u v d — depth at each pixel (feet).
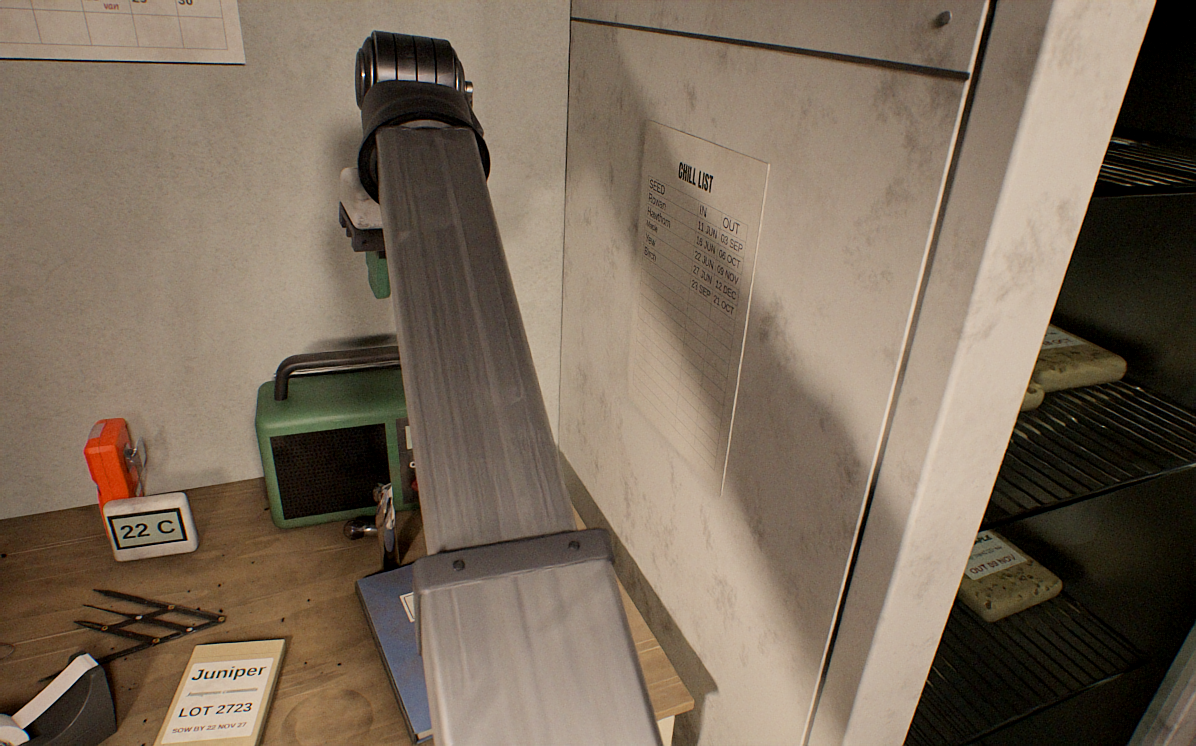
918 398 1.494
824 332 1.734
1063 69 1.181
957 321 1.379
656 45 2.274
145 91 2.422
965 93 1.298
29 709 1.906
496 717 0.936
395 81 1.741
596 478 3.276
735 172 1.962
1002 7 1.207
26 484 2.792
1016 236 1.306
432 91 1.724
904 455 1.550
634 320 2.668
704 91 2.063
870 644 1.728
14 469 2.752
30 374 2.639
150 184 2.541
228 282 2.781
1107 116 1.269
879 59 1.463
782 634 2.069
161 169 2.535
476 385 1.273
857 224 1.586
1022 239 1.316
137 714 2.098
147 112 2.448
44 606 2.425
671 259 2.352
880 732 1.917
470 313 1.366
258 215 2.724
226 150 2.591
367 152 1.690
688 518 2.507
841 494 1.755
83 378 2.716
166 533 2.632
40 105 2.325
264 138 2.624
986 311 1.360
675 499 2.579
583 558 1.084
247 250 2.760
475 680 0.957
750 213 1.925
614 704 0.975
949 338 1.402
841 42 1.554
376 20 2.607
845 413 1.704
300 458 2.720
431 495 1.138
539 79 2.925
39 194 2.423
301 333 2.976
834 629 1.865
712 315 2.169
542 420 1.259
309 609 2.503
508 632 1.004
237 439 3.054
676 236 2.302
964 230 1.337
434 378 1.263
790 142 1.753
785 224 1.813
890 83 1.448
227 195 2.653
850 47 1.532
